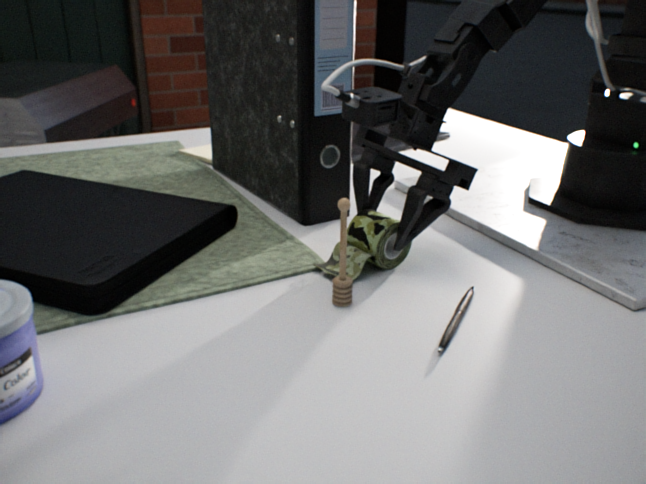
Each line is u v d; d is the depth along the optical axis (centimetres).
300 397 50.4
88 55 261.4
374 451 45.0
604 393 51.5
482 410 49.3
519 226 79.9
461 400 50.3
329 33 75.0
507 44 918.1
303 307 63.4
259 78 84.6
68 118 180.1
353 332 59.2
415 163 68.0
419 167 67.5
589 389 51.9
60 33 253.9
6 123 168.8
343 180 83.3
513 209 85.4
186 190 93.7
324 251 75.6
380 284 68.1
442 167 106.9
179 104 279.0
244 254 73.6
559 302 65.0
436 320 61.4
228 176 100.0
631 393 51.6
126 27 264.7
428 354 56.1
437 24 1193.7
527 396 50.9
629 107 81.6
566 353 56.6
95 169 102.3
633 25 79.8
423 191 65.9
